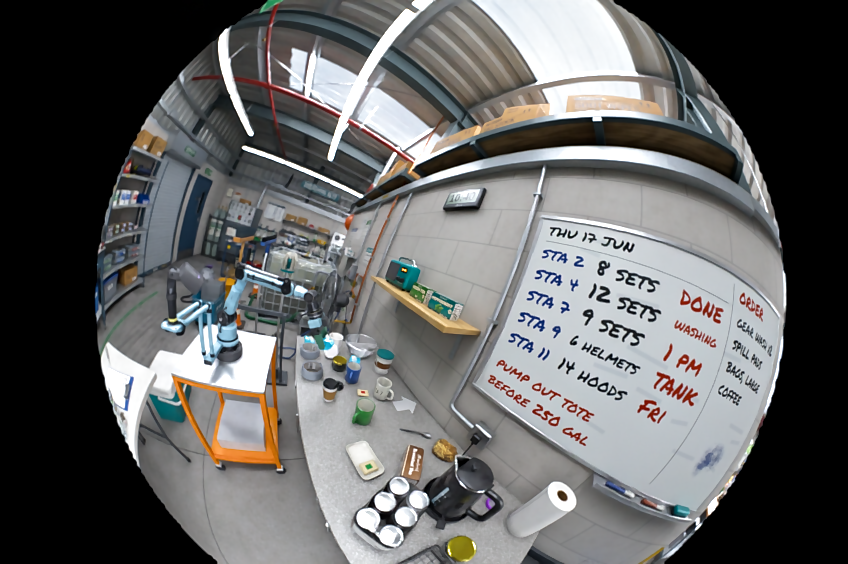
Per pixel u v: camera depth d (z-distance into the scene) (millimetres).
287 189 3587
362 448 468
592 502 216
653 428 196
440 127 1793
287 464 636
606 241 420
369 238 2075
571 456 342
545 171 596
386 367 989
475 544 187
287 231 4054
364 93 1267
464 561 132
